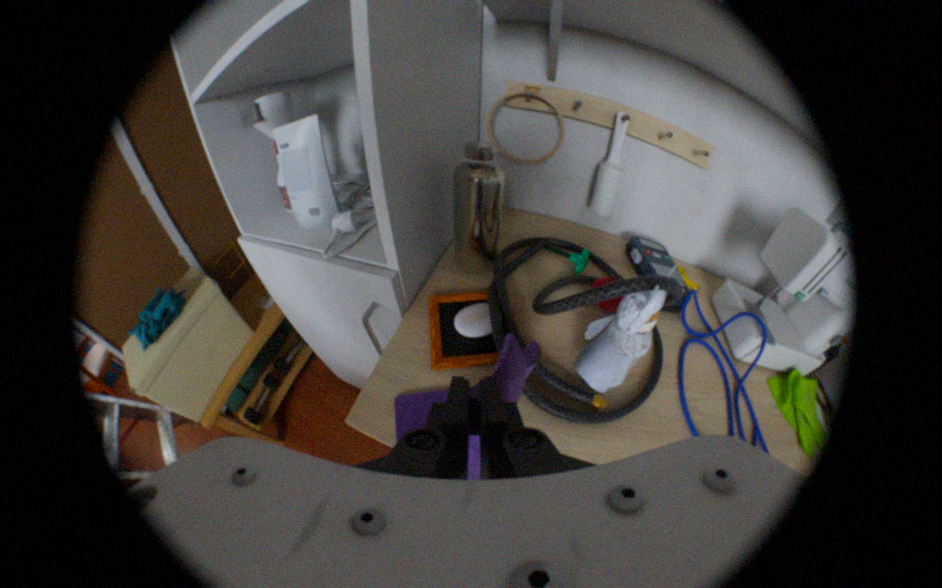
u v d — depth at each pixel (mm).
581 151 414
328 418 870
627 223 483
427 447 51
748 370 207
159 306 287
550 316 340
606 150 388
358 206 421
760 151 187
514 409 79
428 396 254
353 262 315
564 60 281
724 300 307
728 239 358
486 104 405
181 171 384
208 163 481
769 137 155
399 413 238
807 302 167
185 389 341
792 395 154
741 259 363
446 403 71
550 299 363
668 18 93
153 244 355
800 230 118
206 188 515
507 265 395
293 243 353
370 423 230
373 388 261
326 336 566
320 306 438
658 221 440
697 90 198
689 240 425
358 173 598
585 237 495
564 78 310
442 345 298
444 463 50
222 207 621
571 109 345
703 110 218
